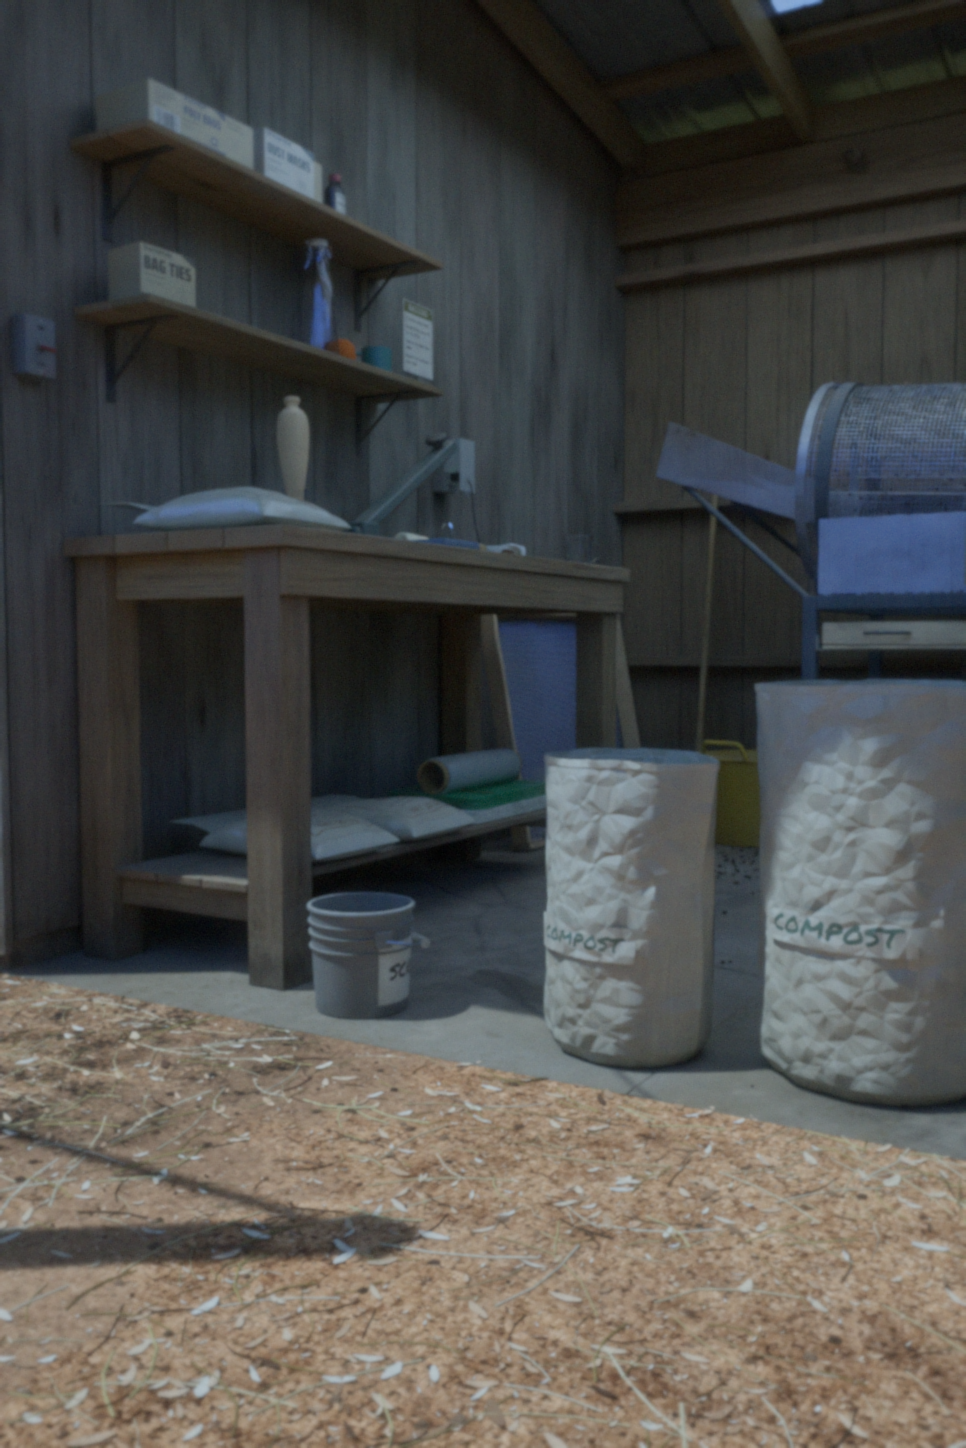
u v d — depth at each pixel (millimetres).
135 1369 1139
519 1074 1932
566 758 2150
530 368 4321
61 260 2585
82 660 2617
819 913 1796
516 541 4274
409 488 3428
